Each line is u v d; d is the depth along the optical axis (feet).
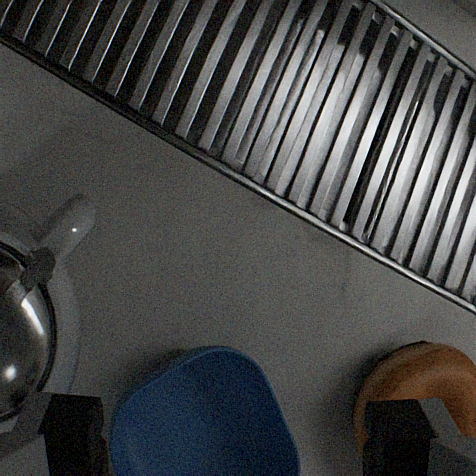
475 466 0.378
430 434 0.407
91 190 1.154
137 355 1.212
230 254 1.318
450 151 1.609
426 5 1.557
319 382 1.435
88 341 1.155
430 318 1.590
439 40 1.580
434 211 1.589
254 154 1.342
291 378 1.398
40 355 0.788
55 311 0.815
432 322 1.593
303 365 1.413
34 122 1.084
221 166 1.304
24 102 1.070
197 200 1.276
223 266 1.310
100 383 1.168
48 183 1.105
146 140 1.213
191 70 1.408
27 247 0.791
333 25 1.429
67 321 0.839
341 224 1.479
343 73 1.447
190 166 1.266
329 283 1.443
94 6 1.138
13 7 1.170
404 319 1.550
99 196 1.164
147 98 1.354
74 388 1.138
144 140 1.211
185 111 1.257
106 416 1.174
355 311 1.480
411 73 1.543
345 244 1.463
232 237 1.320
